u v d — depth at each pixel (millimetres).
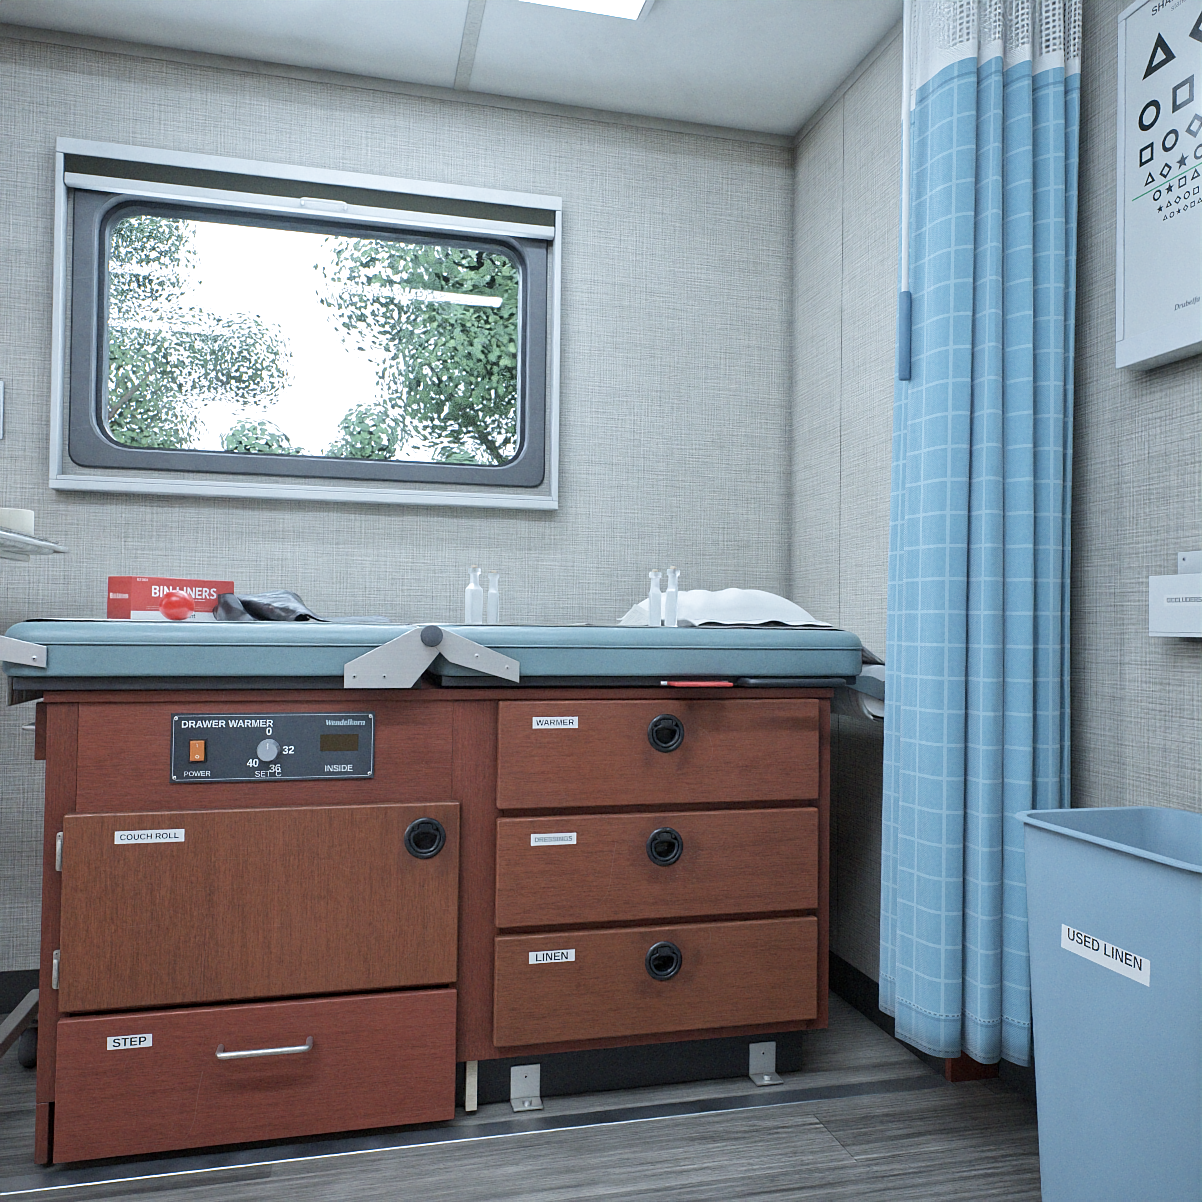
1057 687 1509
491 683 1612
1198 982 1061
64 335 2084
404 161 2265
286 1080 1525
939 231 1531
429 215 2237
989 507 1483
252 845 1519
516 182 2327
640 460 2388
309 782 1560
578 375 2354
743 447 2452
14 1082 1741
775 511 2469
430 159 2280
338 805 1554
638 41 2100
